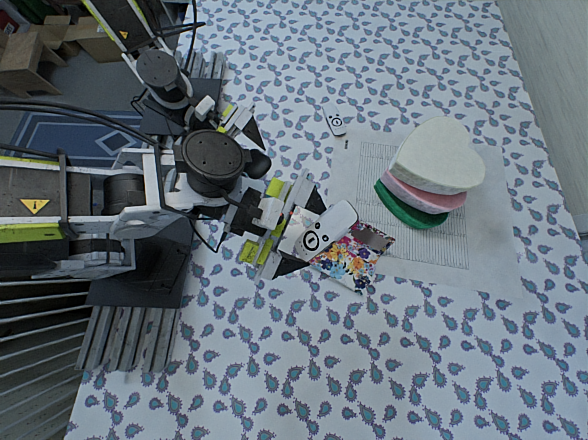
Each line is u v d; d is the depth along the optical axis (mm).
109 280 487
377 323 500
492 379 468
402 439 438
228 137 215
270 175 615
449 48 760
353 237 541
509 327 498
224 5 831
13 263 250
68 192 200
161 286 474
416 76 723
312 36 781
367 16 810
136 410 454
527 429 443
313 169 621
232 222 278
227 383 467
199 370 474
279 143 647
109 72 1829
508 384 465
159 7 2048
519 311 507
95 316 471
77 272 330
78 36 1674
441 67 734
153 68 319
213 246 555
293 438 439
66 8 2064
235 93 704
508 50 755
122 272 415
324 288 524
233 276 533
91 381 469
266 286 525
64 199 192
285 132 659
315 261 517
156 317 469
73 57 1879
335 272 509
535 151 635
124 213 192
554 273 533
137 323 467
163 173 260
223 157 204
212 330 497
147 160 218
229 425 445
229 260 544
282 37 780
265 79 722
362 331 496
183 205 215
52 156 195
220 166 199
